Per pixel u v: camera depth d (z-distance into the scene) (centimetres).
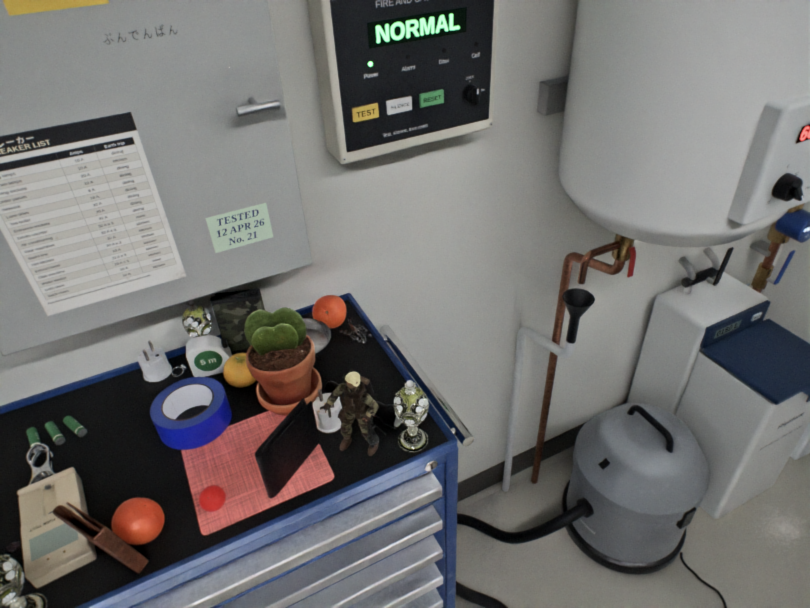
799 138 84.4
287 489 84.3
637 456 146.0
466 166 117.0
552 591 164.2
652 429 150.5
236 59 74.4
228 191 83.4
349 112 91.5
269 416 95.5
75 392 102.0
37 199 72.6
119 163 74.7
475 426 169.6
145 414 97.3
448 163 114.6
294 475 86.2
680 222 94.4
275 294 112.6
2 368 95.8
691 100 83.3
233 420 95.5
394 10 86.1
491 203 125.5
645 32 82.2
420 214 118.3
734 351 159.4
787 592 161.5
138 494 85.0
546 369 170.5
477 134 114.0
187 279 87.9
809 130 84.4
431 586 104.3
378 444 90.3
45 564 73.4
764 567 167.2
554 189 131.9
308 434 86.9
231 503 82.9
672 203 93.0
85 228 77.1
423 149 110.2
